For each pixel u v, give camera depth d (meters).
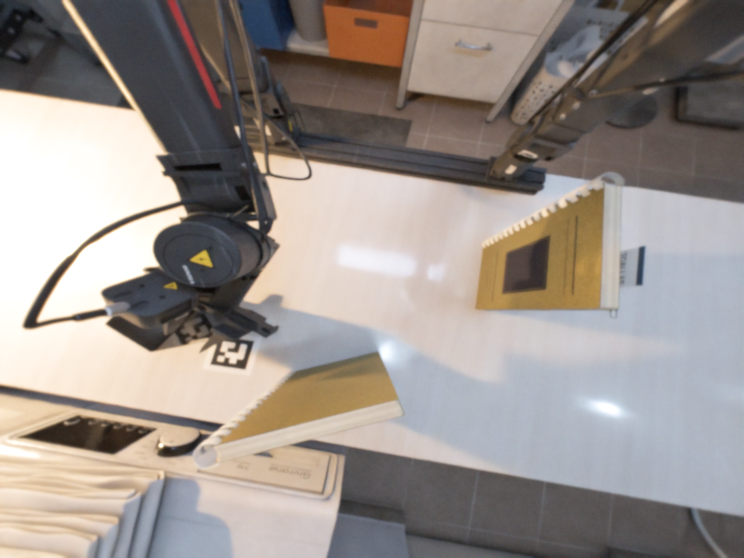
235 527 0.363
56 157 0.505
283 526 0.364
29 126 0.517
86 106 0.526
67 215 0.484
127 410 0.542
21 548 0.284
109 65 0.147
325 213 0.489
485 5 0.932
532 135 0.335
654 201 0.499
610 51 1.389
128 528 0.321
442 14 0.980
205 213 0.180
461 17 0.980
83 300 0.456
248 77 0.309
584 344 0.449
